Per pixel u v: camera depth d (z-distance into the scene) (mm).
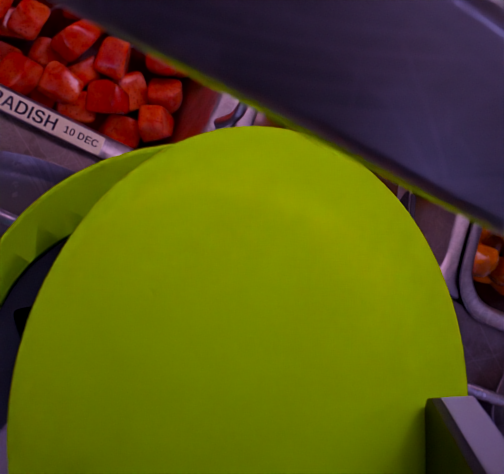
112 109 416
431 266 129
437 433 102
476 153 52
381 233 116
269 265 95
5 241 123
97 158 381
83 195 127
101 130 431
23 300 124
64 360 77
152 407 79
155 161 97
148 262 86
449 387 120
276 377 89
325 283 101
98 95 419
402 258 118
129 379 78
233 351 87
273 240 97
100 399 76
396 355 108
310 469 89
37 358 76
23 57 390
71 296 80
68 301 80
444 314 126
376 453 99
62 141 369
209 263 90
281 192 103
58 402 75
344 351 99
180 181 95
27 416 74
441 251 518
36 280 125
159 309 83
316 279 100
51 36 432
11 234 124
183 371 82
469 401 106
